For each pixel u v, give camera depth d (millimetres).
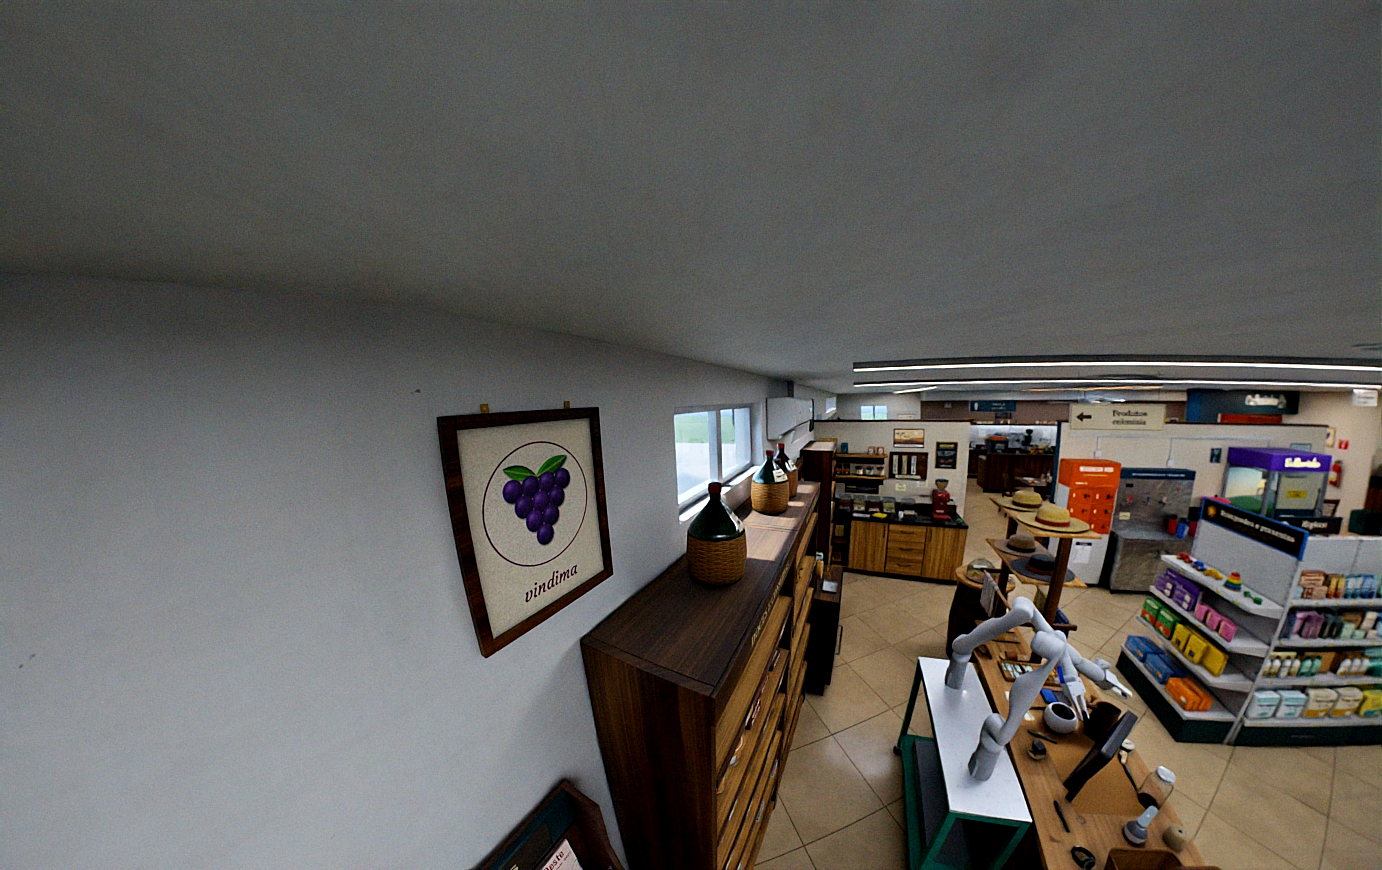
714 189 245
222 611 243
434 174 187
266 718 259
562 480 728
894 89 137
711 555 957
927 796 1312
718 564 955
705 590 974
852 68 128
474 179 201
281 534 307
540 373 678
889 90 139
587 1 95
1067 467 3223
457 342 518
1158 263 262
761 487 1602
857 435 4680
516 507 622
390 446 431
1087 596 2940
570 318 611
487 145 172
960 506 4078
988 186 208
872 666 2704
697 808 650
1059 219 231
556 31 107
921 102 143
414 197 206
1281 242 143
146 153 83
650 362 1045
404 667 425
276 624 290
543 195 235
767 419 2337
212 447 246
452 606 507
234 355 261
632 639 762
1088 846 603
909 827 1241
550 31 107
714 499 1015
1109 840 587
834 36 112
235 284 247
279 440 308
